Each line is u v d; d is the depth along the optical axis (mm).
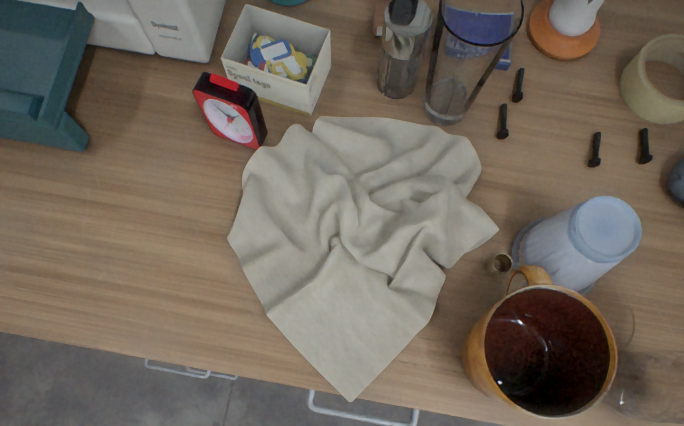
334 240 338
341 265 346
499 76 384
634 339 341
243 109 310
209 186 361
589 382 279
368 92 379
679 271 352
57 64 314
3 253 348
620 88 382
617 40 392
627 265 352
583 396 273
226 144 368
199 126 371
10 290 342
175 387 1166
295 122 373
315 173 337
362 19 393
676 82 385
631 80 368
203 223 354
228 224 355
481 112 377
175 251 350
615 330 342
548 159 369
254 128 332
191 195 359
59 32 333
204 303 342
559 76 384
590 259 282
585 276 301
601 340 276
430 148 358
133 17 339
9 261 346
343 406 1162
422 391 331
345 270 347
